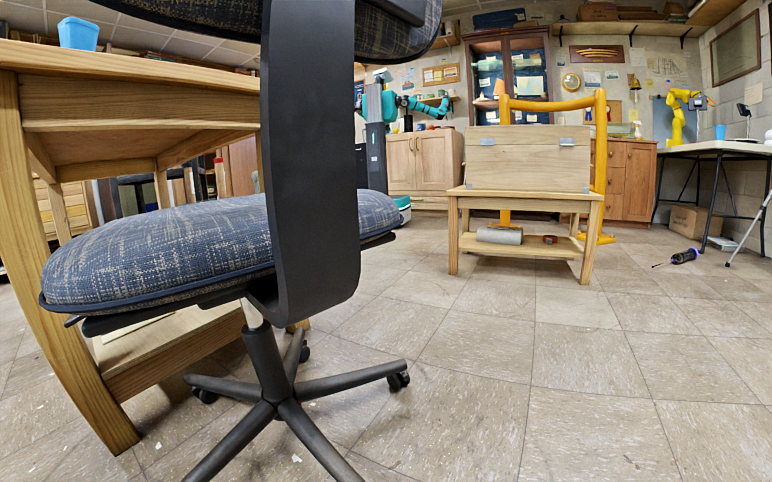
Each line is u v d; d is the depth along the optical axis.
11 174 0.179
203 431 0.399
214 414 0.449
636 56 1.812
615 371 0.521
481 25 2.416
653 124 1.903
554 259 1.358
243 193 3.769
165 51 2.217
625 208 1.922
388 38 0.210
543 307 0.887
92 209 1.854
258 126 0.622
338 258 0.176
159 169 1.161
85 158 0.740
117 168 0.974
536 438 0.399
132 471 0.268
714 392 0.358
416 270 1.331
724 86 1.279
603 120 1.422
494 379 0.579
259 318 0.372
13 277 0.187
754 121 1.039
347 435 0.442
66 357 0.245
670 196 1.993
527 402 0.493
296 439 0.422
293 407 0.381
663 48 1.656
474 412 0.488
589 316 0.785
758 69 0.914
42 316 0.219
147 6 0.083
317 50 0.135
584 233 1.739
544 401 0.486
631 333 0.650
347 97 0.159
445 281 1.182
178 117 0.429
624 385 0.471
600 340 0.652
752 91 1.006
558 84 2.265
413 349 0.723
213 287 0.168
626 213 1.926
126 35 1.650
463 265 1.365
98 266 0.115
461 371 0.620
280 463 0.364
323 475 0.351
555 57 2.195
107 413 0.288
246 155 3.735
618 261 1.238
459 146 2.736
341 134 0.161
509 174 1.079
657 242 1.500
